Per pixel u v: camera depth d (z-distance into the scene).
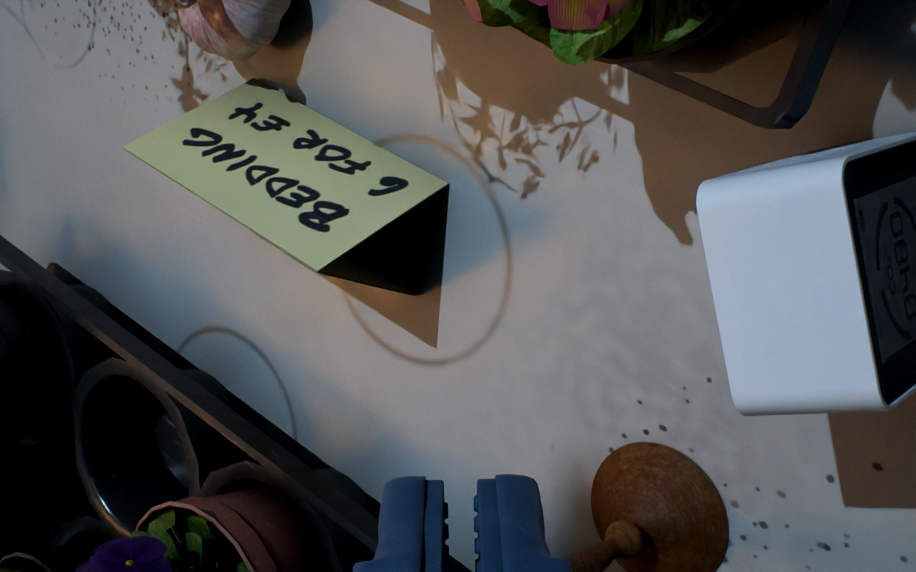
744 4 0.349
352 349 0.559
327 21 0.529
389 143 0.521
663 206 0.445
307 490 0.528
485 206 0.496
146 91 0.614
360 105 0.527
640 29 0.338
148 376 0.583
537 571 0.187
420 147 0.511
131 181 0.636
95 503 0.633
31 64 0.671
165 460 0.657
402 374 0.543
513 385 0.505
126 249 0.650
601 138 0.456
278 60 0.552
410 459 0.550
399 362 0.542
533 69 0.468
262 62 0.559
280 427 0.601
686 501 0.454
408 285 0.530
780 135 0.412
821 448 0.425
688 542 0.455
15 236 0.714
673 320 0.452
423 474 0.546
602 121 0.454
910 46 0.380
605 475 0.478
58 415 0.644
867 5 0.386
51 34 0.654
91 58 0.637
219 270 0.606
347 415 0.570
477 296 0.507
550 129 0.469
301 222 0.484
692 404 0.454
